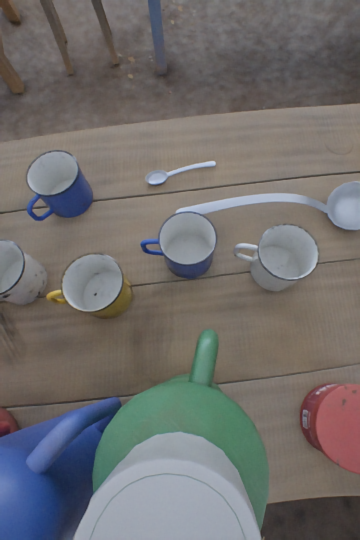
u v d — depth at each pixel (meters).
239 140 0.585
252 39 1.788
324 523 1.047
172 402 0.199
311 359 0.458
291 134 0.588
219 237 0.522
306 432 0.409
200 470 0.117
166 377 0.454
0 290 0.490
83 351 0.468
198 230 0.496
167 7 1.885
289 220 0.530
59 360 0.464
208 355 0.232
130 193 0.552
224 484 0.115
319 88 1.658
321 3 1.848
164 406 0.197
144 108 1.626
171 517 0.112
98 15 1.508
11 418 0.426
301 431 0.428
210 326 0.476
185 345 0.468
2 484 0.192
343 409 0.372
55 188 0.553
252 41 1.783
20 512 0.188
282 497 0.402
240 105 1.622
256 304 0.486
